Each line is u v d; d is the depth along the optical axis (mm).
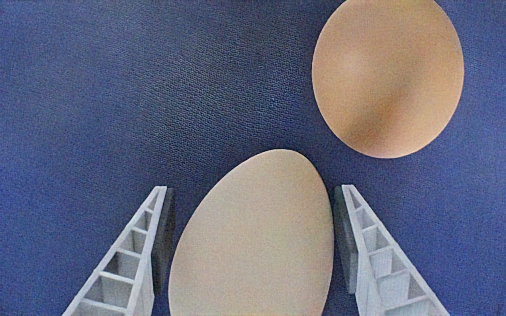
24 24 207
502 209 194
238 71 202
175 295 164
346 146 199
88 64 205
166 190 177
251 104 201
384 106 152
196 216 169
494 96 198
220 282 155
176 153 201
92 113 203
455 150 197
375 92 151
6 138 203
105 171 201
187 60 204
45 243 199
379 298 130
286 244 157
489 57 200
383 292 137
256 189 163
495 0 201
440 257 194
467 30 201
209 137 201
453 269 193
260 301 154
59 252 199
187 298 160
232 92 202
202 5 205
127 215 199
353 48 153
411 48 146
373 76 150
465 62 200
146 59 204
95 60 205
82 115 203
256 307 154
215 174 199
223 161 200
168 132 201
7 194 202
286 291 156
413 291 137
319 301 164
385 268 149
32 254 199
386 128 158
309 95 201
